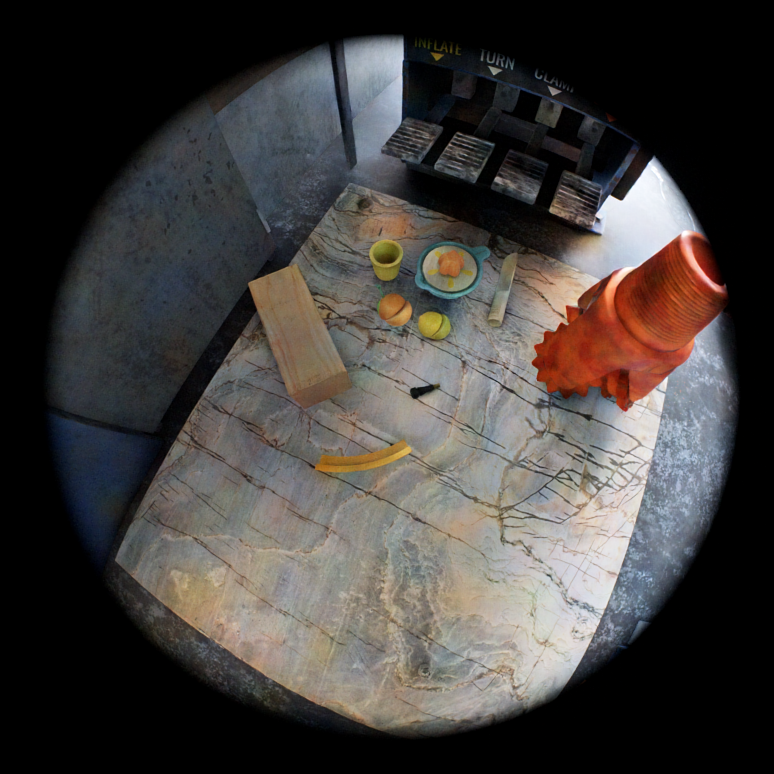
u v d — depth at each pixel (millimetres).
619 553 432
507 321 546
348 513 459
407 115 539
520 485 466
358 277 577
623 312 341
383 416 501
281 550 445
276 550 445
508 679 385
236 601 423
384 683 389
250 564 439
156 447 481
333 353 438
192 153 320
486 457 480
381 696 383
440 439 489
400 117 725
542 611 413
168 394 464
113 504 426
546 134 540
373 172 663
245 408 508
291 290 468
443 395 509
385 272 538
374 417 500
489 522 452
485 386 512
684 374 516
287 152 583
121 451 412
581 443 482
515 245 594
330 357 436
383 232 606
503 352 529
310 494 468
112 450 395
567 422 493
